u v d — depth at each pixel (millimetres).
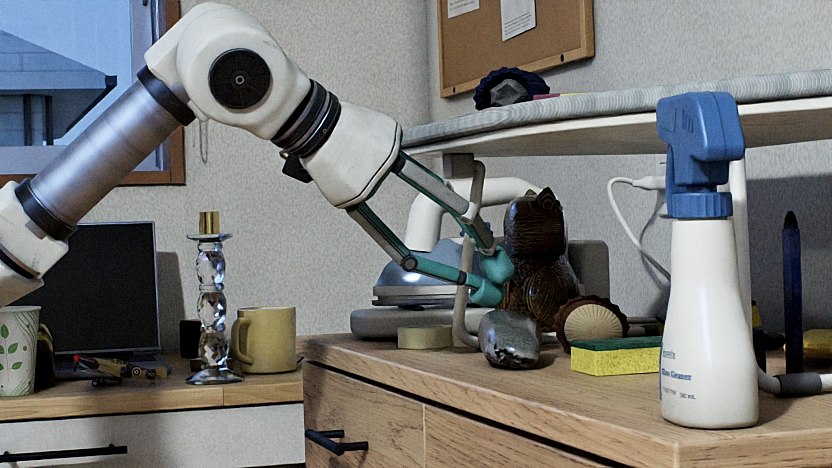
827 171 1386
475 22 2270
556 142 1175
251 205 2447
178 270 2410
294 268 2468
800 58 1424
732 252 828
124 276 2257
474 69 2282
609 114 987
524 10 2070
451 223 2446
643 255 1768
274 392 1886
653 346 1114
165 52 1158
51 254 1191
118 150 1173
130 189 2387
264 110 1114
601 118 993
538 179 2077
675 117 844
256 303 2448
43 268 1193
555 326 1292
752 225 1522
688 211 828
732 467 781
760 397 943
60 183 1173
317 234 2480
